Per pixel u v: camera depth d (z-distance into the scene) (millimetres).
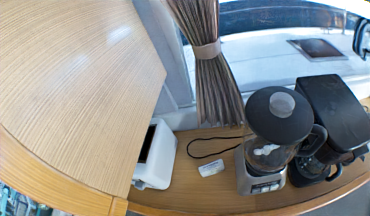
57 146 103
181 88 511
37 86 88
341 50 538
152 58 341
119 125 203
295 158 320
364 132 89
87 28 152
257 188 293
